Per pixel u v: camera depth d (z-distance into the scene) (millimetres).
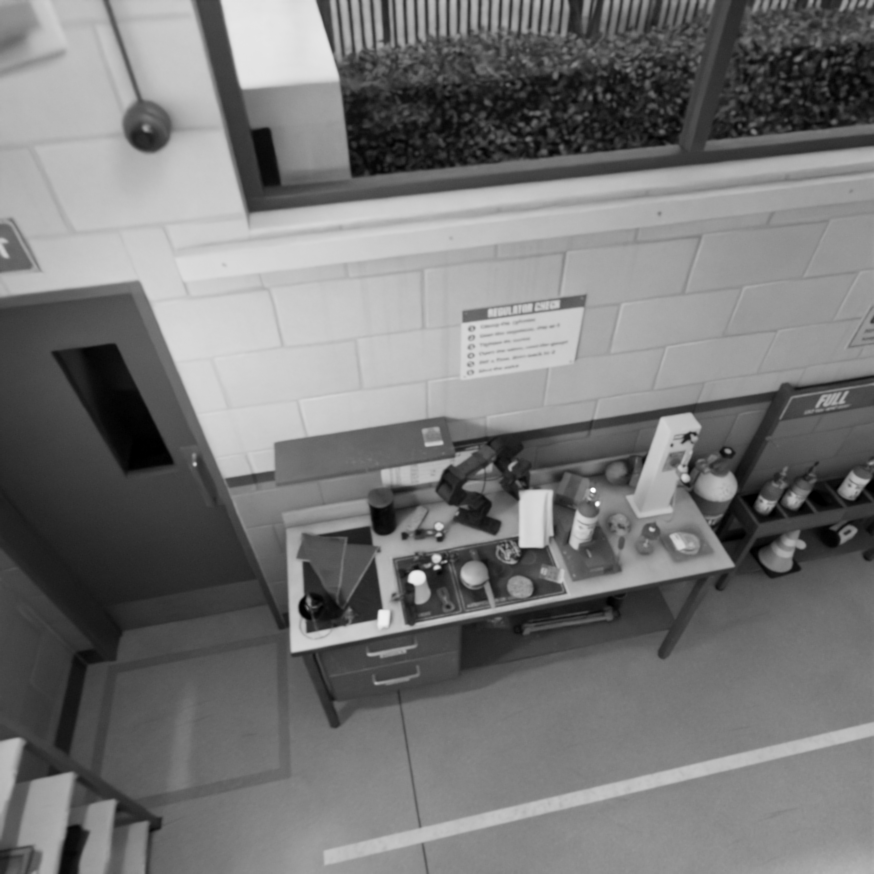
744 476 2900
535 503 2402
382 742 2791
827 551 3273
